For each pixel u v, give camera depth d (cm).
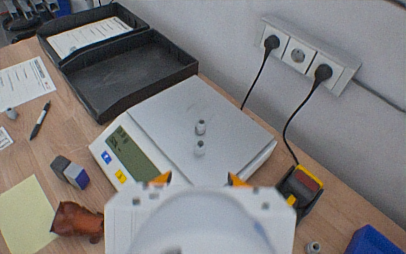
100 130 60.9
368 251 46.8
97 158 51.3
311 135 71.8
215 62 89.0
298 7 57.0
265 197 17.9
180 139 50.4
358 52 51.4
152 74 77.6
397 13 42.3
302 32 58.0
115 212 14.6
